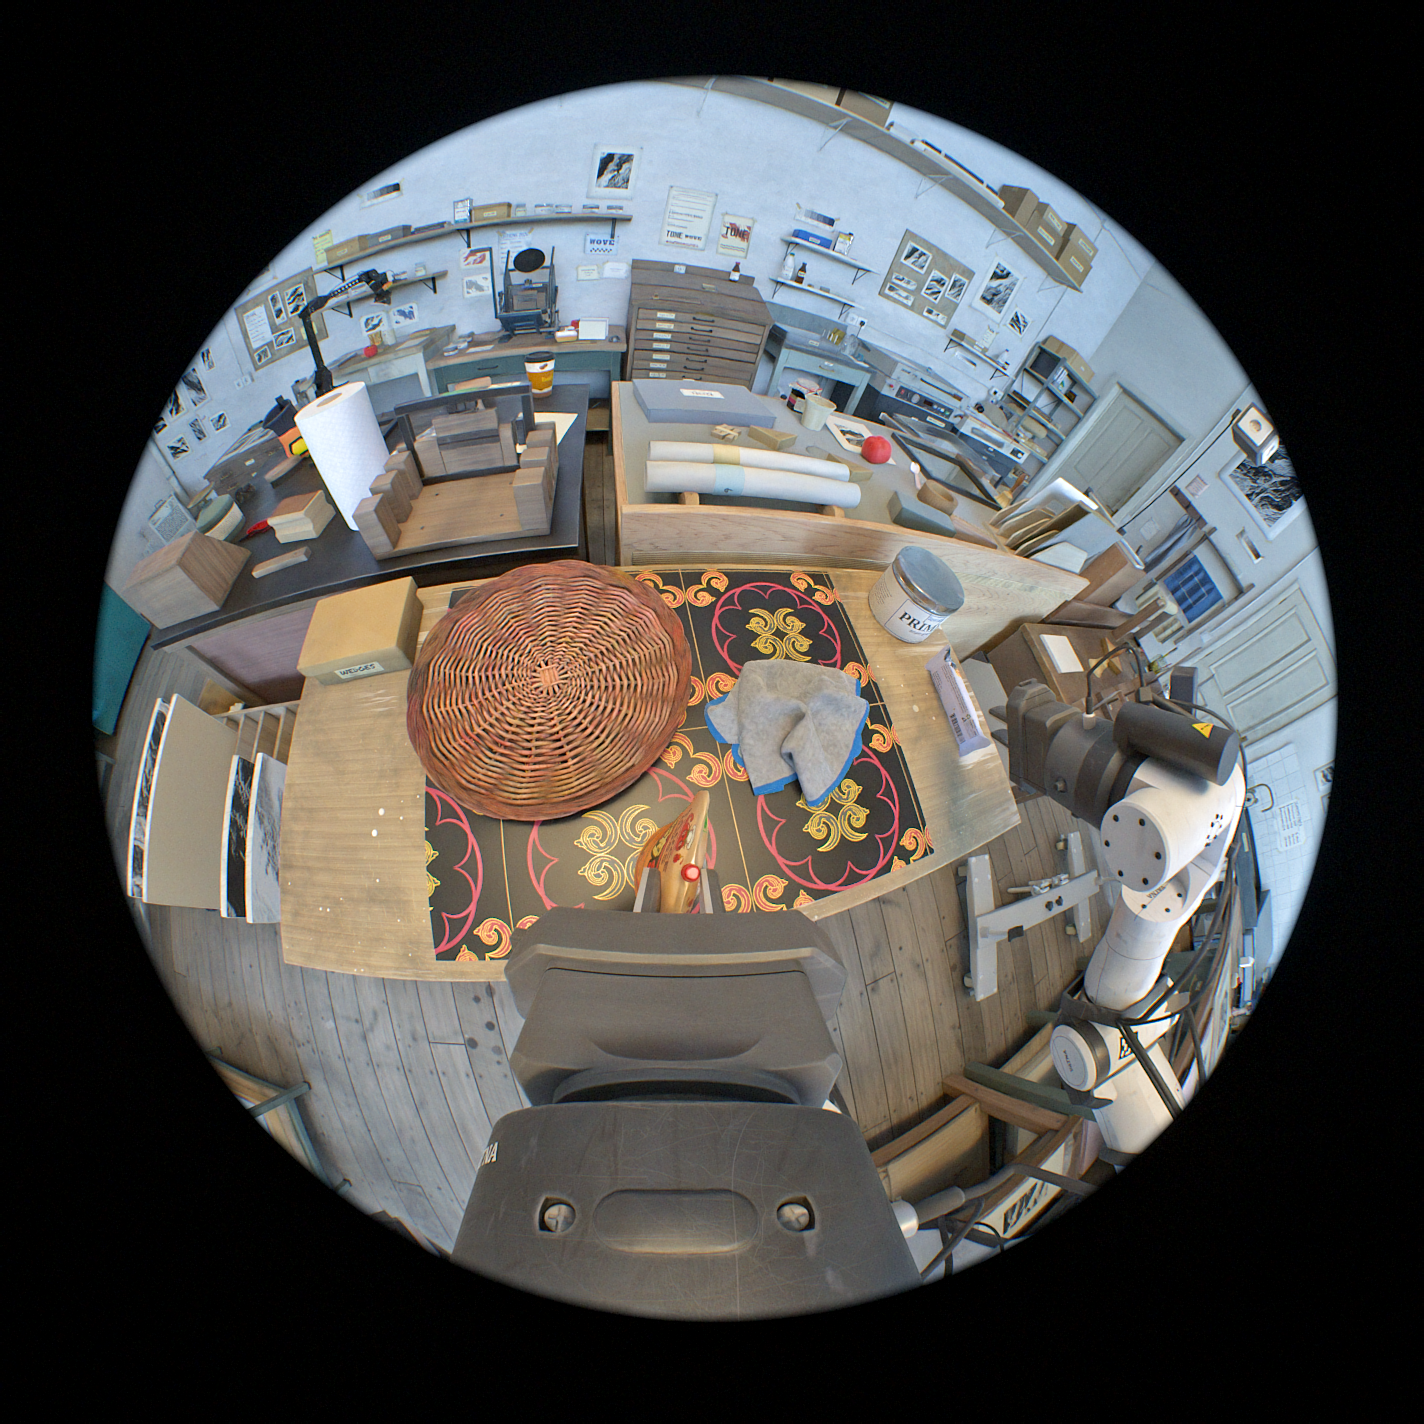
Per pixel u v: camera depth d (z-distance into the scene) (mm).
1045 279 1104
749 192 938
